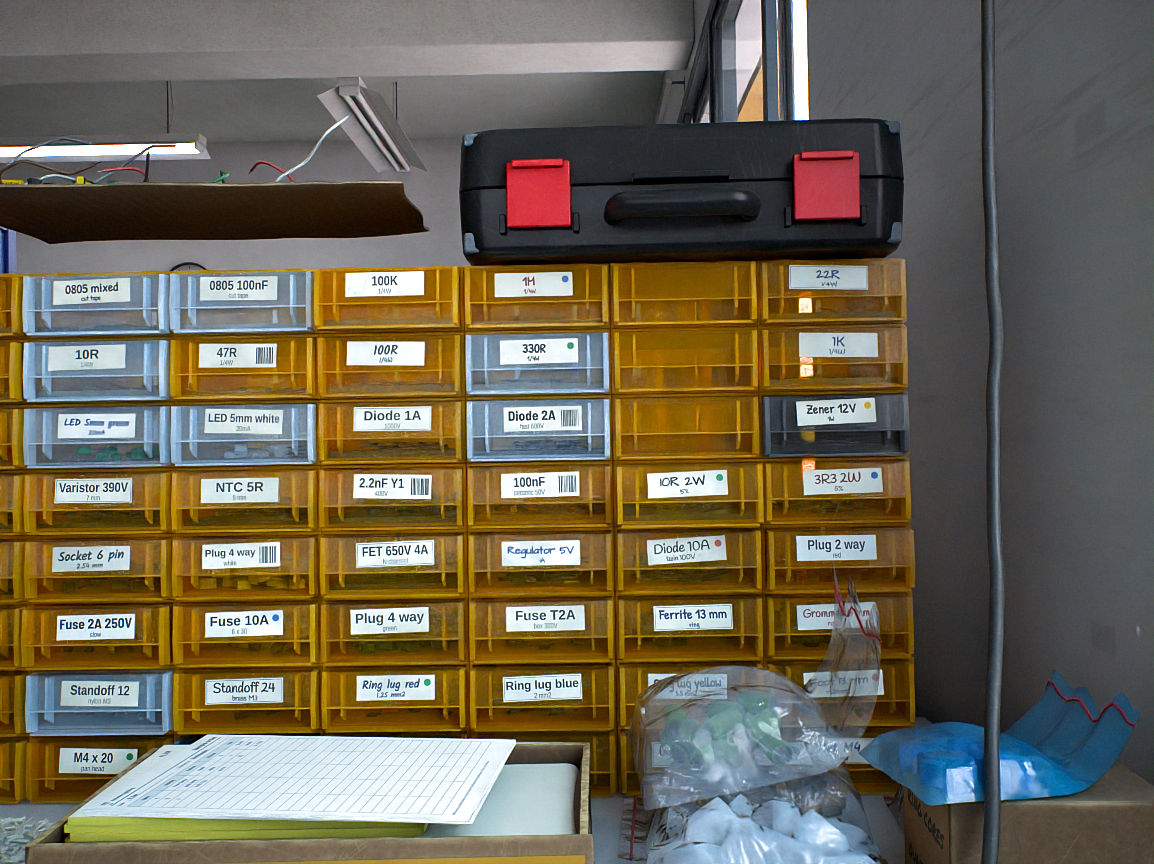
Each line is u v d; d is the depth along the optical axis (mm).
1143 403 551
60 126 5927
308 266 6277
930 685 907
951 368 842
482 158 654
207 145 6297
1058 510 653
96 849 473
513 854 473
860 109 1107
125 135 4946
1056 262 651
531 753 626
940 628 879
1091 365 608
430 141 6279
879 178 641
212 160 6295
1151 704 548
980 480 783
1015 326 715
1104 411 593
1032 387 689
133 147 4951
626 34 3759
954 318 833
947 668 863
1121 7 567
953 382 838
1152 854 458
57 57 3815
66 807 660
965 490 815
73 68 3928
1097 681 606
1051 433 662
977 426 788
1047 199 662
